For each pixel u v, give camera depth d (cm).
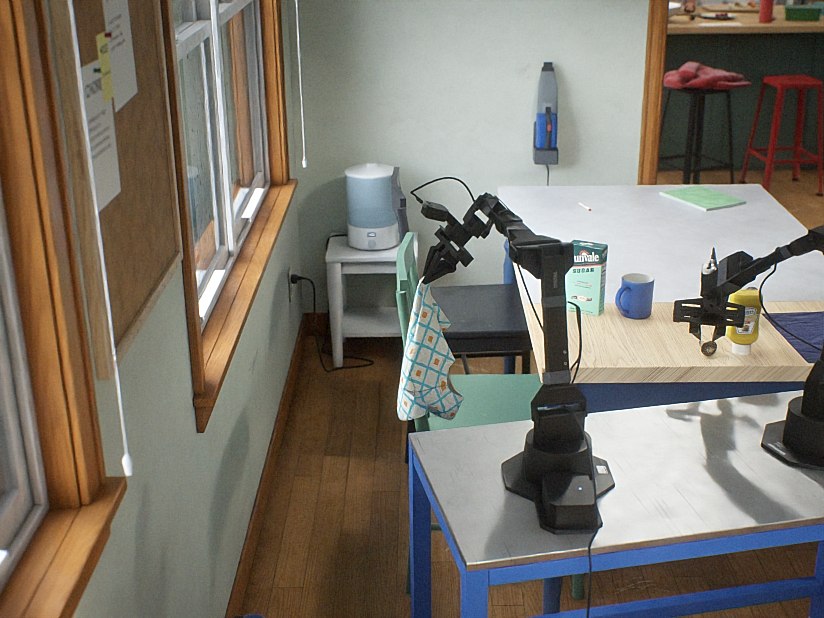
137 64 188.7
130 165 183.6
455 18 415.3
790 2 701.8
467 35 417.6
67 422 154.6
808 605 291.3
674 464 218.2
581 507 194.9
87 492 159.2
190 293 230.4
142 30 192.3
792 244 213.3
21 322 149.1
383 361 436.8
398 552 315.6
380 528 327.1
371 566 309.5
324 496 344.0
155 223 200.5
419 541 237.0
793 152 695.2
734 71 677.0
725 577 303.0
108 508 159.3
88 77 160.6
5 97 138.1
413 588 241.7
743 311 242.6
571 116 428.6
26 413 151.6
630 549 194.1
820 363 215.9
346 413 395.8
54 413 154.1
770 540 200.1
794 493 207.8
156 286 199.3
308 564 310.7
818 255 318.5
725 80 606.1
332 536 323.5
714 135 690.7
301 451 370.5
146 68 194.9
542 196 377.6
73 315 153.0
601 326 271.8
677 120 688.0
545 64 418.4
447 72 422.6
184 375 230.3
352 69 422.3
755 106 684.7
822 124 688.7
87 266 161.5
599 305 276.8
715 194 373.8
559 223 349.2
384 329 430.3
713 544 197.7
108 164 170.4
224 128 304.2
